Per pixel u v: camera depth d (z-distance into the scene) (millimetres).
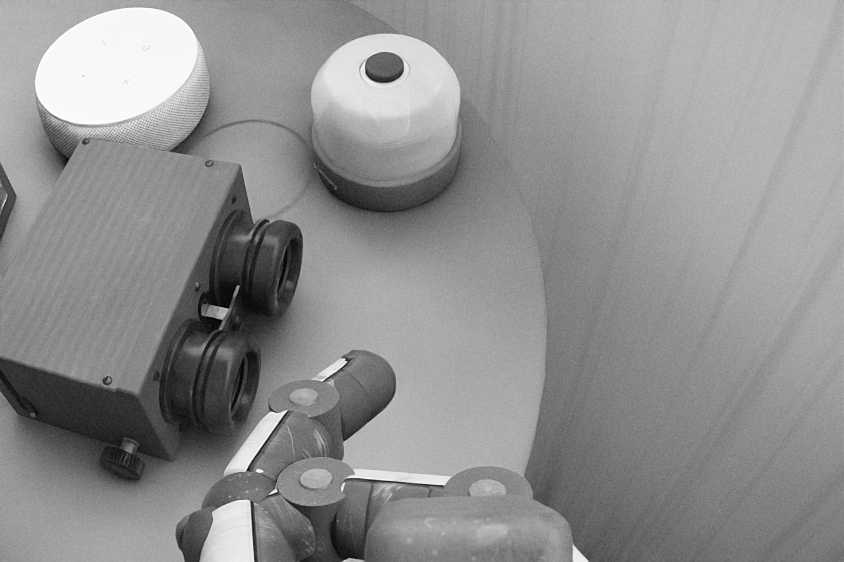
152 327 374
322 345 446
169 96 477
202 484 407
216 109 530
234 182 418
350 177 472
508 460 414
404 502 93
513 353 444
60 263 393
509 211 489
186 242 397
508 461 414
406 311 456
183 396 384
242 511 176
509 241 479
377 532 78
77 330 374
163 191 414
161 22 510
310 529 182
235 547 167
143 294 384
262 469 190
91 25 510
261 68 548
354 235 481
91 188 415
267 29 567
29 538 390
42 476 407
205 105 512
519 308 457
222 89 539
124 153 427
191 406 381
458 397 431
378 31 565
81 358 367
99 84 483
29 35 572
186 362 383
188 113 495
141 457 413
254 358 407
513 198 494
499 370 439
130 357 367
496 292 462
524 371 439
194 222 403
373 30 566
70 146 483
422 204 492
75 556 386
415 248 476
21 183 502
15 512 396
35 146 517
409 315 455
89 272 390
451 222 485
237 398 410
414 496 181
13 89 544
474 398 431
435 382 435
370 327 451
